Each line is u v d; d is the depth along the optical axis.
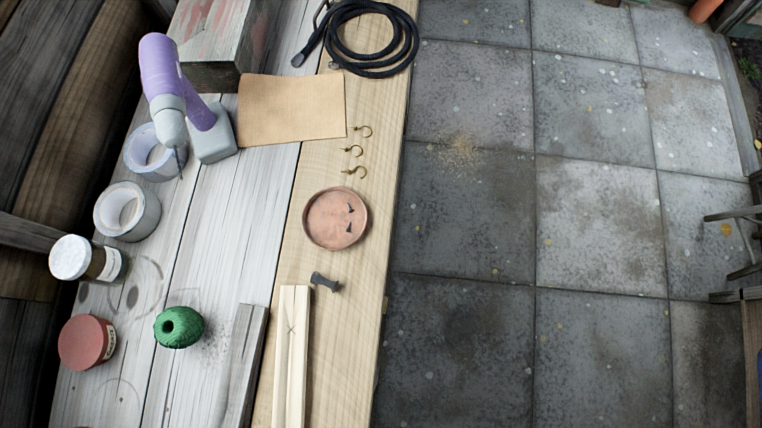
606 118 1.655
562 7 1.845
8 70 0.455
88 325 0.539
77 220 0.636
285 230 0.624
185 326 0.521
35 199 0.538
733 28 1.735
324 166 0.655
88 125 0.635
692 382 1.332
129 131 0.681
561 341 1.384
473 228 1.509
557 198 1.544
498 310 1.419
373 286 0.597
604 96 1.689
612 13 1.840
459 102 1.675
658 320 1.401
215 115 0.641
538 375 1.351
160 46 0.491
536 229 1.508
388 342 1.388
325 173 0.651
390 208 0.633
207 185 0.647
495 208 1.533
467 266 1.466
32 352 0.551
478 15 1.823
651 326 1.395
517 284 1.448
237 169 0.655
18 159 0.503
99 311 0.585
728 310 1.407
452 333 1.396
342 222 0.622
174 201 0.639
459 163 1.589
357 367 0.562
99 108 0.656
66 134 0.586
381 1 0.763
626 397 1.323
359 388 0.554
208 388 0.553
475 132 1.632
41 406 0.562
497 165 1.587
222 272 0.604
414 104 1.672
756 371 1.164
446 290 1.441
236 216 0.630
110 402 0.545
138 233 0.595
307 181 0.647
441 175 1.574
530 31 1.798
